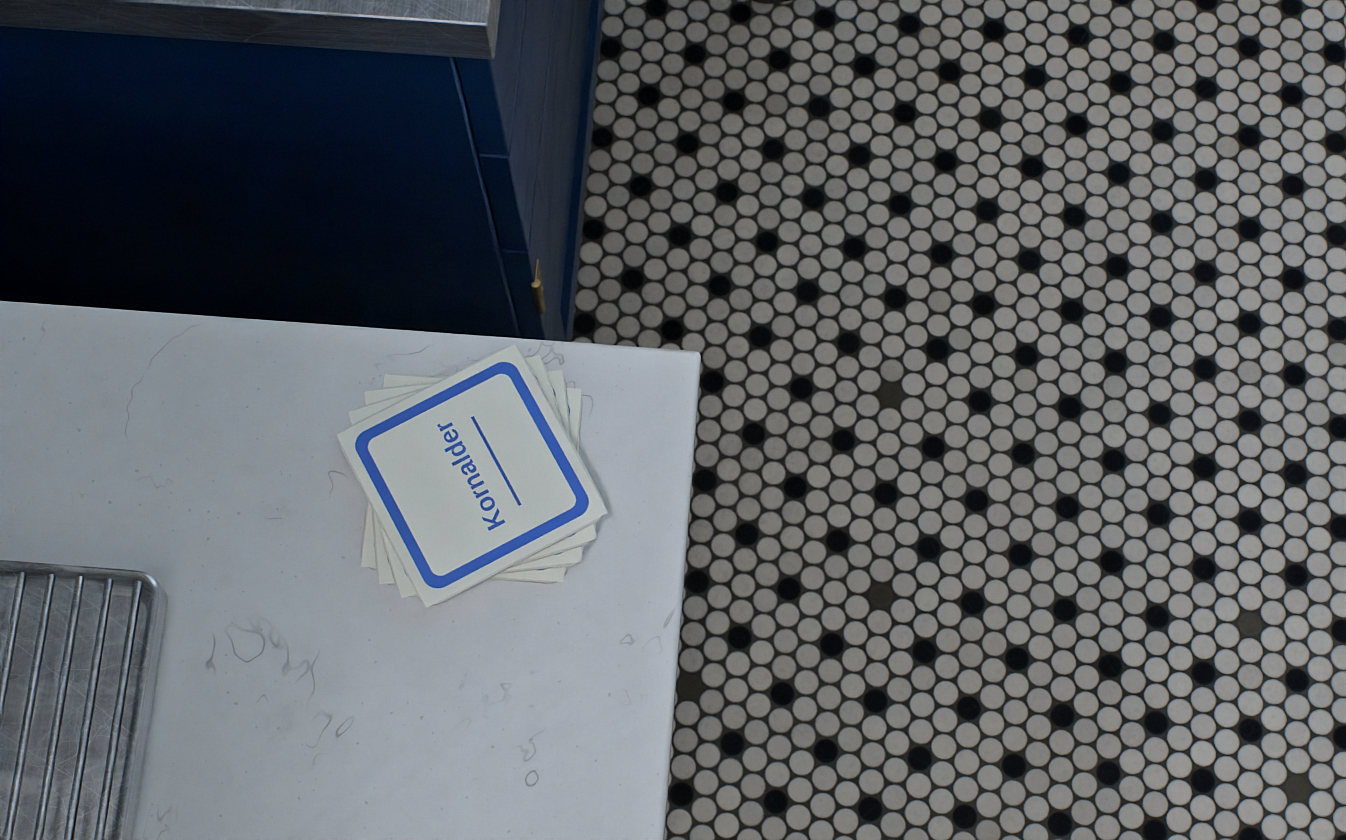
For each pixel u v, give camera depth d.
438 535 0.920
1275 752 1.786
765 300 1.909
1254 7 1.990
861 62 1.977
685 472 0.936
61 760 0.897
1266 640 1.814
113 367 0.952
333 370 0.951
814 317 1.904
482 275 1.393
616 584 0.921
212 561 0.926
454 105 1.121
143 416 0.945
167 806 0.895
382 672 0.911
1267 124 1.955
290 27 1.020
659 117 1.962
